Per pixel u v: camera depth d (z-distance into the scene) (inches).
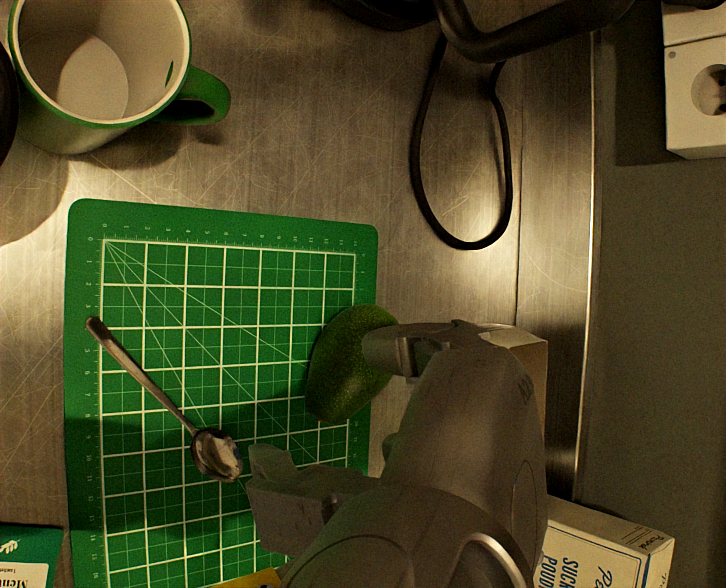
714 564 15.88
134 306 12.89
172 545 13.52
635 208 18.70
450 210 19.35
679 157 17.46
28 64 10.98
